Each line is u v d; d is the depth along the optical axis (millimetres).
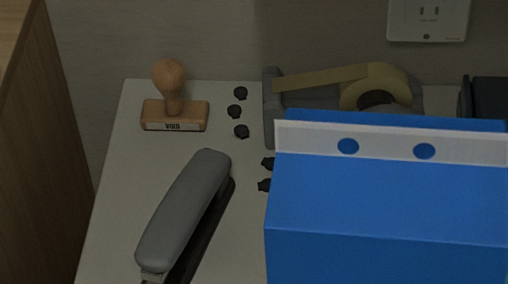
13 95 852
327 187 522
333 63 964
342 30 933
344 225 511
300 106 927
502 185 516
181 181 829
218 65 978
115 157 923
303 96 932
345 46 947
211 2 920
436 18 870
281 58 964
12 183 855
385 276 530
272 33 942
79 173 1067
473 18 911
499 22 912
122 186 899
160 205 809
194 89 980
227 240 852
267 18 929
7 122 838
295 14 923
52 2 936
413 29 882
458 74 962
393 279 531
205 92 977
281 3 915
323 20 926
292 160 532
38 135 922
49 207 963
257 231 857
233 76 987
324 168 528
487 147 512
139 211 878
